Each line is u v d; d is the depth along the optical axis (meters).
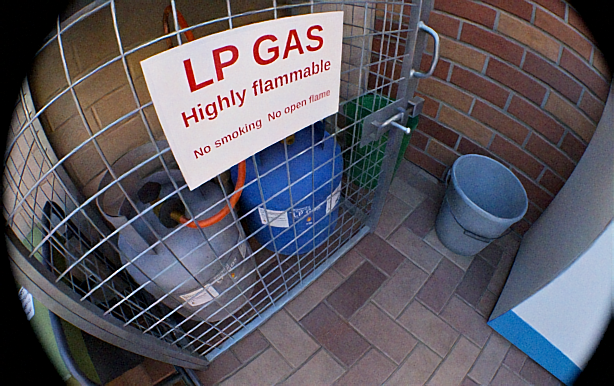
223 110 0.219
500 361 0.532
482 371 0.523
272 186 0.547
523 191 0.661
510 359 0.527
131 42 0.364
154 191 0.407
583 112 0.433
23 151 0.246
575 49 0.343
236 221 0.338
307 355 0.602
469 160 0.780
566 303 0.347
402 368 0.568
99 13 0.257
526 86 0.568
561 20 0.325
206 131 0.218
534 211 0.747
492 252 0.806
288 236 0.665
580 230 0.346
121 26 0.321
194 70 0.175
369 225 0.813
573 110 0.462
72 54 0.263
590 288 0.279
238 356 0.591
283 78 0.246
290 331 0.648
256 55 0.207
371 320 0.670
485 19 0.542
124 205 0.441
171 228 0.434
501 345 0.569
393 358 0.590
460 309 0.674
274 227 0.635
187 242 0.424
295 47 0.231
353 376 0.561
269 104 0.254
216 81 0.196
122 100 0.426
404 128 0.443
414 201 0.974
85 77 0.113
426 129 0.972
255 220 0.649
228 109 0.222
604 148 0.320
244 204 0.627
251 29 0.187
